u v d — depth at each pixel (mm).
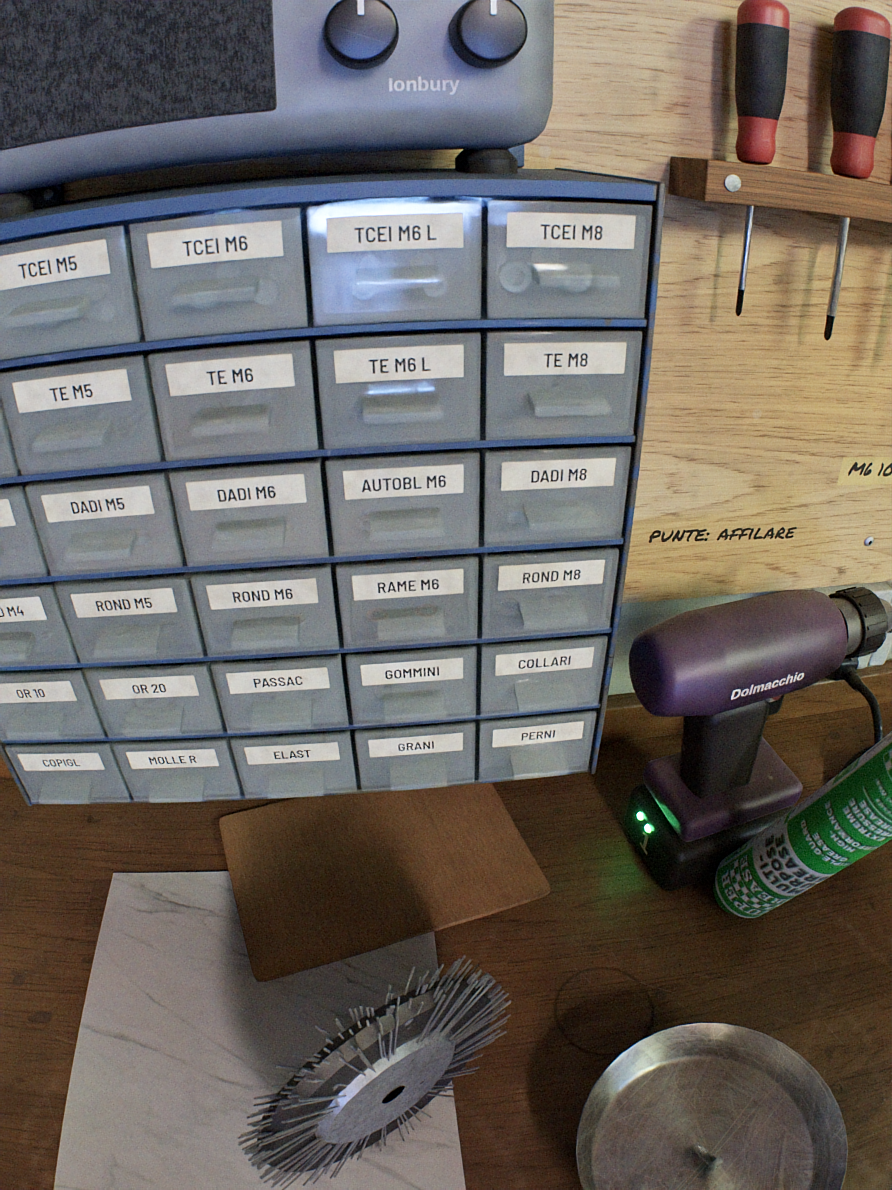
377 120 254
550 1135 343
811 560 525
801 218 389
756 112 325
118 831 527
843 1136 294
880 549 527
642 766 589
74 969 422
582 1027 401
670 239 392
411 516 313
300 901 475
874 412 464
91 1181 301
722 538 505
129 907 467
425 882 490
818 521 507
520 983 429
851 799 349
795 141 364
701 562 513
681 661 383
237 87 237
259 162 348
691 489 481
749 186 332
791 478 485
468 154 309
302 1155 275
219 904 474
